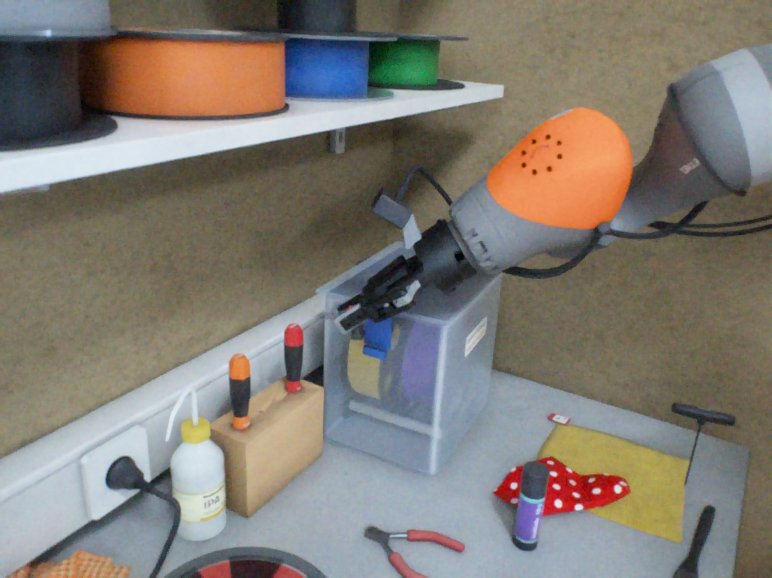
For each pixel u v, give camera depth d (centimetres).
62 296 73.0
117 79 56.6
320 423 94.7
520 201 71.6
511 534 83.9
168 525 82.5
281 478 88.9
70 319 74.5
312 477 92.4
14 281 67.8
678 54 99.1
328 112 66.7
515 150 74.3
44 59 44.9
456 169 122.7
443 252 75.5
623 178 70.5
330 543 81.0
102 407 79.8
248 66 58.9
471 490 91.5
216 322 95.8
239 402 81.5
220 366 90.5
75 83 49.1
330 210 115.0
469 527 84.7
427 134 123.8
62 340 74.2
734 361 106.9
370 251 130.3
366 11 111.2
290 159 102.3
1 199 64.8
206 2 81.4
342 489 90.4
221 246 93.2
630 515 88.1
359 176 120.7
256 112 60.9
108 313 78.9
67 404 76.7
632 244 110.1
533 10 108.0
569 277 117.3
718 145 65.1
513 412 110.5
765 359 104.5
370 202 126.1
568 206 70.6
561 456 99.5
